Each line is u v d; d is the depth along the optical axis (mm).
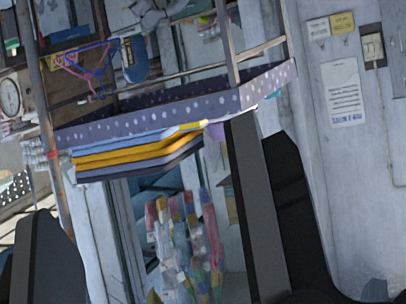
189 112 2133
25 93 2745
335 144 3644
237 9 4102
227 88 2657
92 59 3251
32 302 113
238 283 6501
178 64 6560
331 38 3511
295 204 106
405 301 82
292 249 101
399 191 3487
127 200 4986
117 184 4889
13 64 2643
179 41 6519
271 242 99
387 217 3561
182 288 6144
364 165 3572
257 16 3511
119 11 4517
